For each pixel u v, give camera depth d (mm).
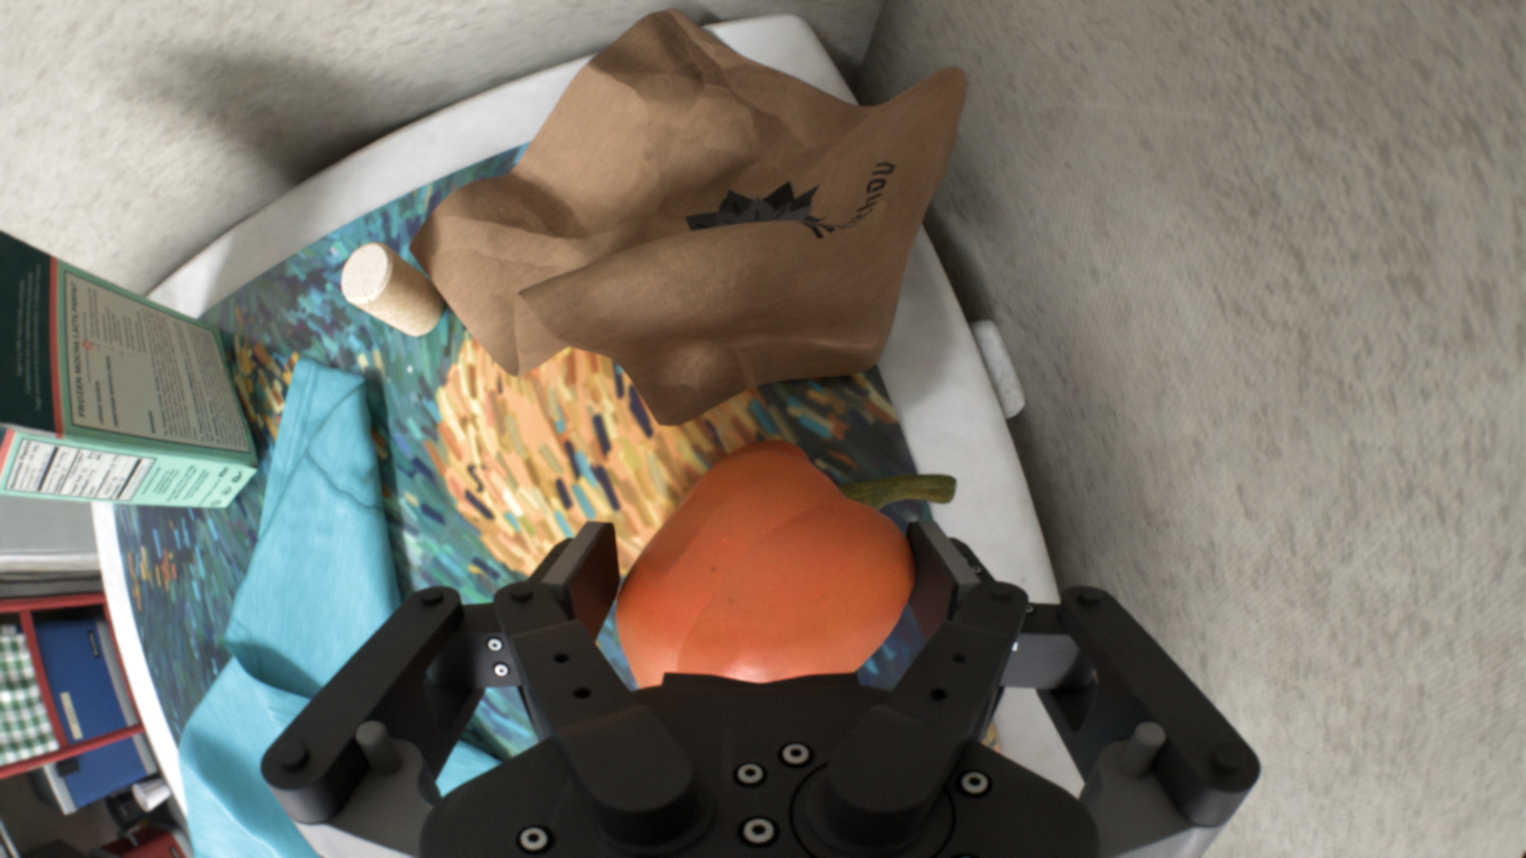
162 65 107
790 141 216
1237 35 95
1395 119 55
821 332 165
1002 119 236
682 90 195
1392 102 53
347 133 226
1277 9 76
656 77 192
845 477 193
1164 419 197
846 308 156
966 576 103
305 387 182
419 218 201
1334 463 108
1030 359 293
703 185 206
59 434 66
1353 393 97
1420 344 68
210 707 148
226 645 148
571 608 103
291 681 157
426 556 178
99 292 100
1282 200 107
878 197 148
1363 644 91
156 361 126
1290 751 119
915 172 152
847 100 227
